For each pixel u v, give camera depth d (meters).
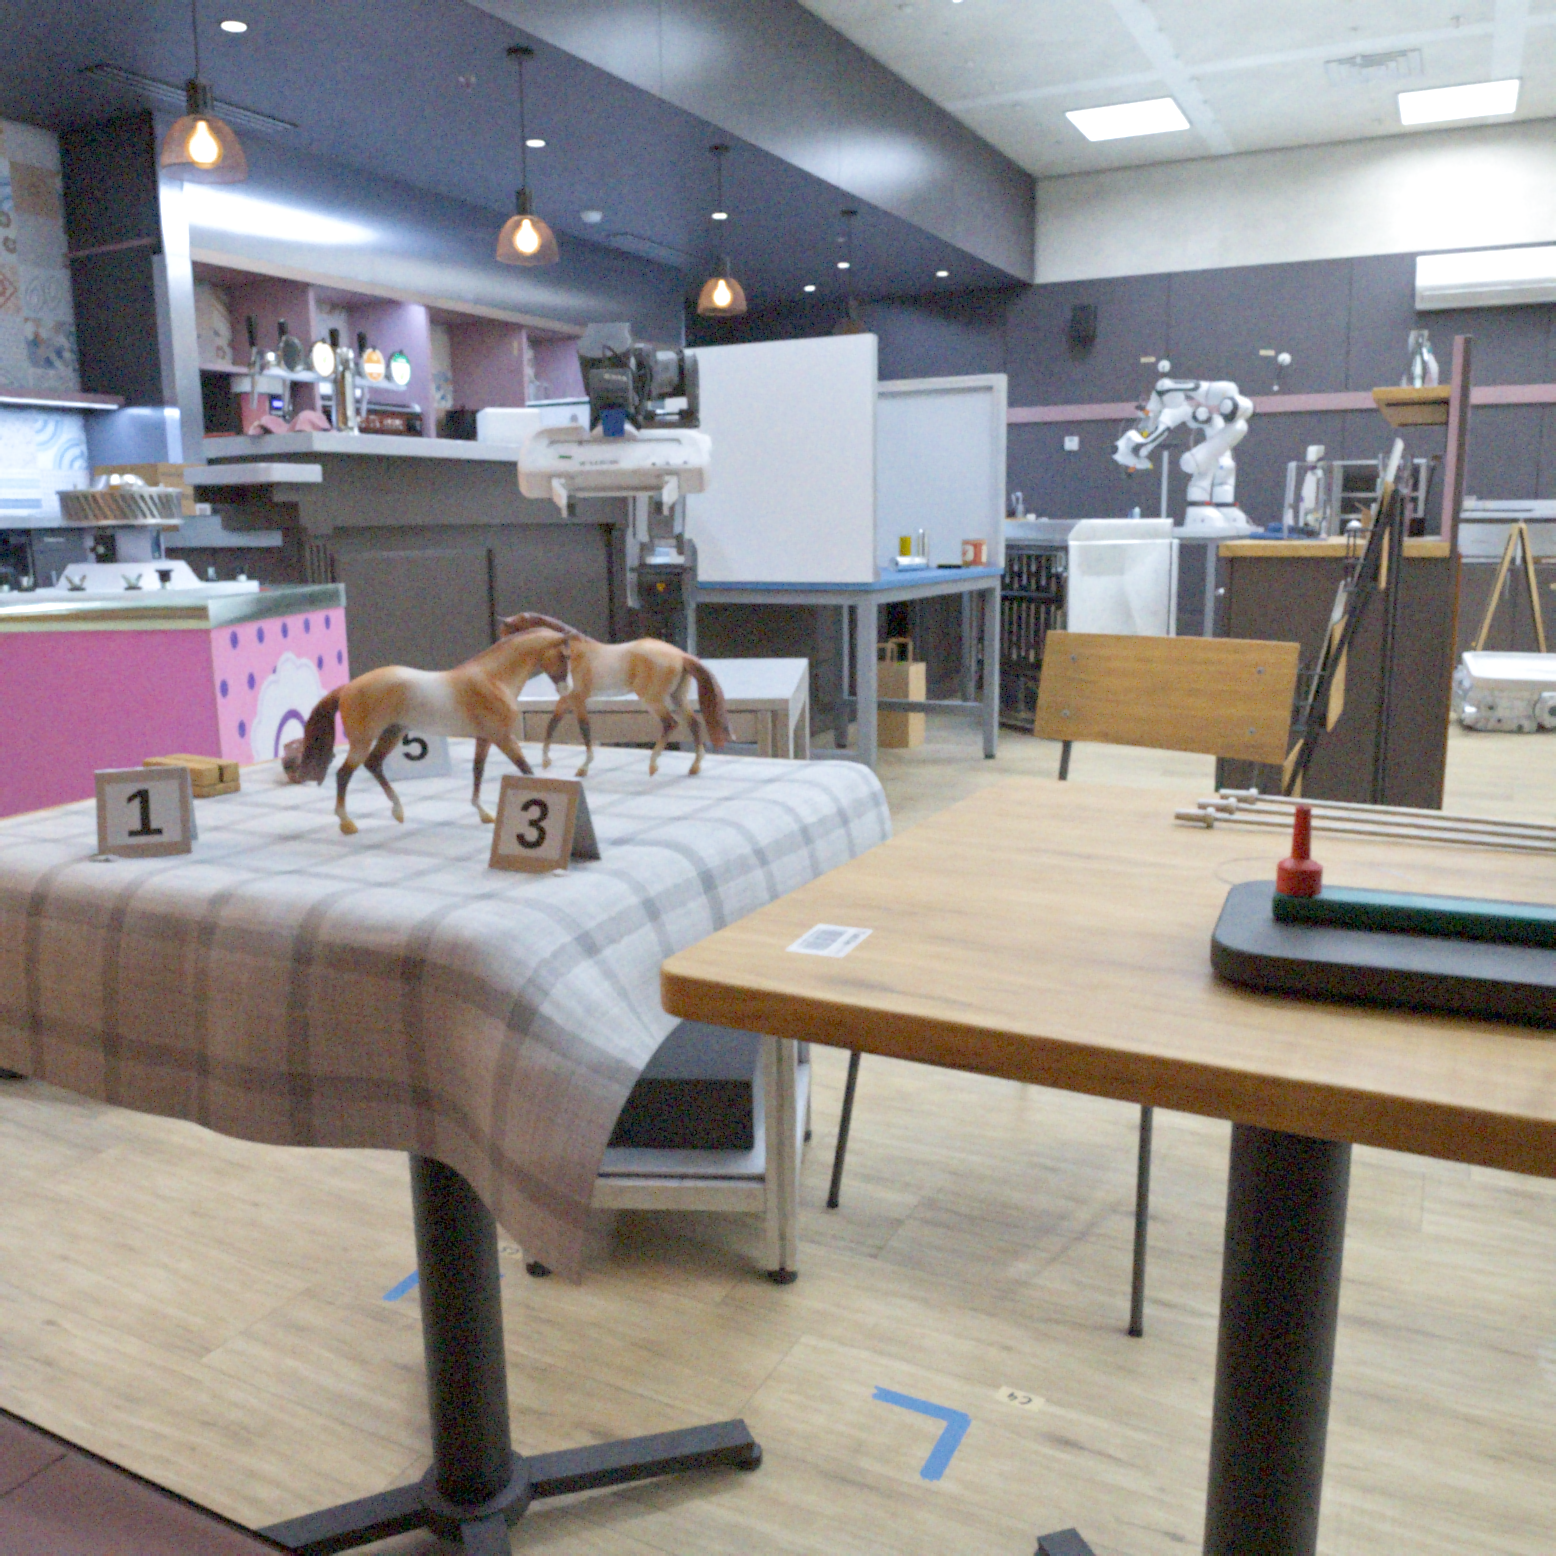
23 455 5.245
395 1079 0.805
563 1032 0.735
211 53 4.435
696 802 1.122
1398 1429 1.409
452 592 3.769
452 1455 1.232
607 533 4.458
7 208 5.098
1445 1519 1.277
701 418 4.363
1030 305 9.171
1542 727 6.108
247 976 0.822
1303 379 8.463
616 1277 1.733
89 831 1.044
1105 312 8.951
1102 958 0.712
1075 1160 2.034
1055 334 9.128
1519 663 2.178
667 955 0.881
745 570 4.385
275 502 3.249
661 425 1.783
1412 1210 1.862
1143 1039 0.600
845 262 8.314
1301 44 6.436
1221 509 7.519
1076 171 8.833
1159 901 0.817
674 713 1.581
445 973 0.766
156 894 0.871
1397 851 0.929
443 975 0.767
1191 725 1.935
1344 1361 1.529
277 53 4.456
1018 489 9.436
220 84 4.751
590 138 5.549
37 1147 2.111
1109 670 2.027
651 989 0.847
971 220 7.982
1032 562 5.942
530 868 0.899
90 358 5.387
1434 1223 1.826
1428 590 2.777
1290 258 8.372
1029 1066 0.611
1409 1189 1.922
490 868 0.914
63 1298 1.688
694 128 5.434
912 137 7.109
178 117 5.089
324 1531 1.222
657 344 8.270
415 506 3.578
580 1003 0.754
